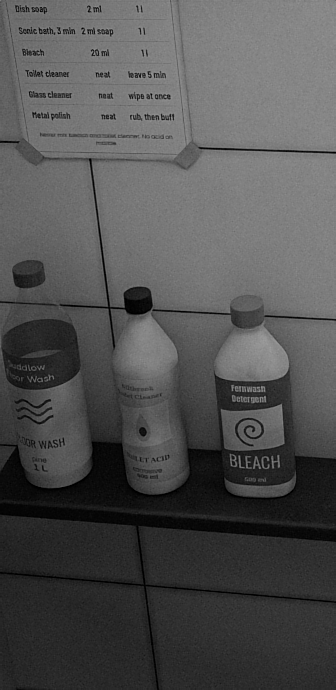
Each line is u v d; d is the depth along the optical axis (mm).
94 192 1551
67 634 1856
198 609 1797
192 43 1453
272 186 1510
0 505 1603
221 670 1837
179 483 1601
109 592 1810
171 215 1547
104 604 1821
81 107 1505
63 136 1524
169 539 1754
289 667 1814
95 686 1890
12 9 1468
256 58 1448
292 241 1536
